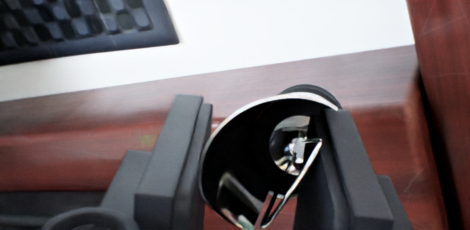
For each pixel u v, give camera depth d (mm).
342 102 183
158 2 236
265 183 116
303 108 114
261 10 220
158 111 232
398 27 200
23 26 281
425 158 177
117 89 274
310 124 102
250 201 103
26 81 312
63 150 256
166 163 75
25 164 278
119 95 266
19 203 275
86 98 280
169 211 68
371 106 174
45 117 278
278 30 222
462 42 159
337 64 208
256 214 100
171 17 242
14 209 272
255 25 226
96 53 270
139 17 245
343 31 211
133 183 85
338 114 98
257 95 211
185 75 258
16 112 302
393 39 204
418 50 168
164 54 256
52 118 272
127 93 264
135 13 245
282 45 226
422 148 175
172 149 80
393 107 170
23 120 286
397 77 184
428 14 158
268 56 232
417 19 161
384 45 207
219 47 240
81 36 268
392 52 200
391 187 91
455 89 168
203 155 80
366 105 176
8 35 290
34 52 289
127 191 83
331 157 85
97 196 253
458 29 157
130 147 234
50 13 267
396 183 185
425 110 181
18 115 296
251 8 222
